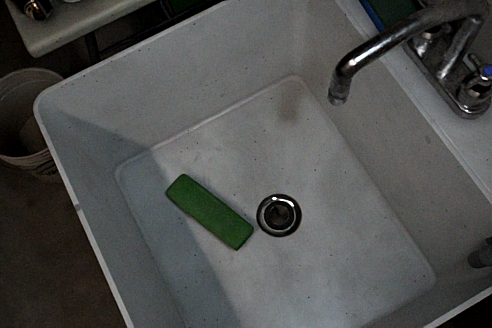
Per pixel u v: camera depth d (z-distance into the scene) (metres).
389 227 0.994
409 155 0.833
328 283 0.965
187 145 1.085
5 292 1.579
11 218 1.662
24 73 1.547
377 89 0.826
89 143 0.956
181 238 1.016
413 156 0.822
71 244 1.617
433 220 0.864
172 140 1.092
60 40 1.013
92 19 1.013
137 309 0.720
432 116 0.735
